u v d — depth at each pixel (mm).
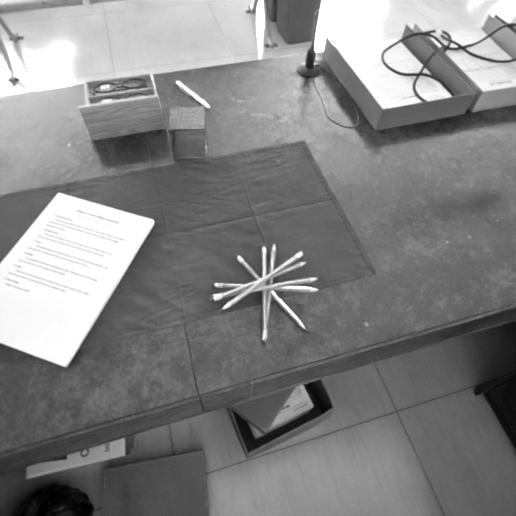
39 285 653
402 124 926
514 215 781
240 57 2630
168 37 2748
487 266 712
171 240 725
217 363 600
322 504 1231
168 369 593
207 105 937
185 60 2594
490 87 991
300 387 1299
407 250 727
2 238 718
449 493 1256
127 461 1283
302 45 2735
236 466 1283
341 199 793
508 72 1033
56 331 610
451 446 1332
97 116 827
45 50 2618
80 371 588
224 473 1271
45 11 2908
